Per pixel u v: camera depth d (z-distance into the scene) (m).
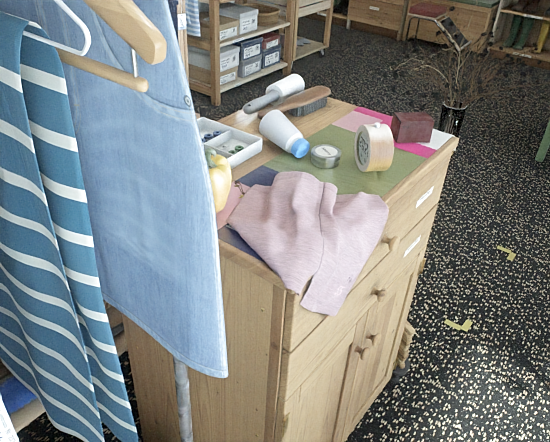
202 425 1.202
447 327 1.953
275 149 1.101
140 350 1.228
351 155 1.092
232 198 0.938
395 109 3.614
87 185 0.590
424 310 2.021
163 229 0.521
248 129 1.174
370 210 0.922
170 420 1.305
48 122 0.436
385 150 0.983
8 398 1.254
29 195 0.461
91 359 0.648
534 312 2.038
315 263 0.798
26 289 0.562
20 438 1.519
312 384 1.033
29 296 0.568
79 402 0.643
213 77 3.420
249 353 0.942
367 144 1.004
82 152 0.564
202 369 0.593
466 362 1.821
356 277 0.913
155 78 0.433
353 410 1.412
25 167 0.440
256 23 3.599
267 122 1.080
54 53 0.391
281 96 1.265
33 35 0.366
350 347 1.163
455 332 1.934
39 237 0.497
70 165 0.449
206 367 0.587
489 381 1.759
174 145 0.455
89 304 0.546
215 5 3.159
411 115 1.143
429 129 1.133
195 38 3.401
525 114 3.642
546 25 4.431
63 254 0.519
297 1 3.809
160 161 0.477
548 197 2.747
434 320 1.980
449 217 2.553
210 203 0.465
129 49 0.441
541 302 2.087
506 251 2.347
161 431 1.375
